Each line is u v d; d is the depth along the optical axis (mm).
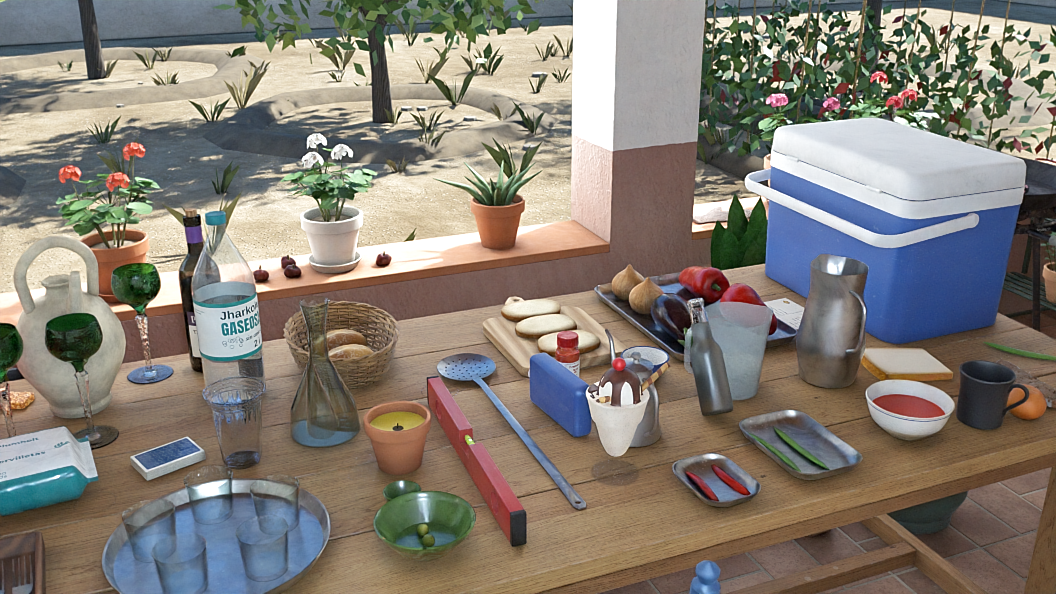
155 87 8513
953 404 1629
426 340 2026
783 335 2033
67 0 11628
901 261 1935
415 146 6548
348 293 2921
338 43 7253
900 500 1682
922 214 1894
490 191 3137
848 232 1960
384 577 1323
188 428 1692
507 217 3094
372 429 1518
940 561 2255
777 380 1855
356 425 1701
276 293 2838
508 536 1391
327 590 1298
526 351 1927
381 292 2960
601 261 3214
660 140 3145
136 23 11993
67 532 1413
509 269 3097
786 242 2261
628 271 2195
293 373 1888
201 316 1693
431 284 3013
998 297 2061
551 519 1445
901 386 1712
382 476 1551
